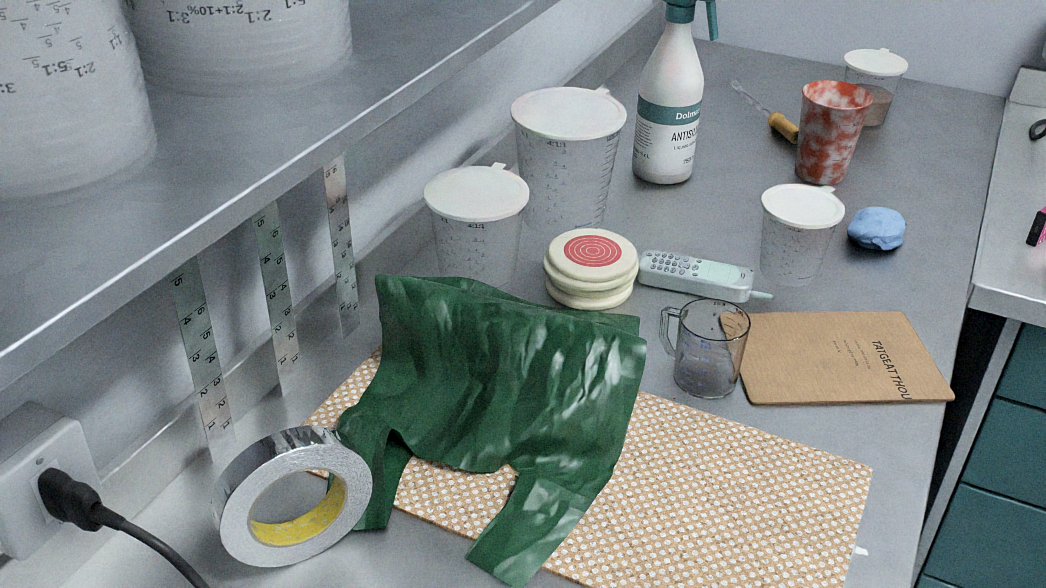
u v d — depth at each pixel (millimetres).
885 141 1436
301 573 773
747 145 1414
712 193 1295
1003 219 1258
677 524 819
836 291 1114
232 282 886
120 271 415
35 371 706
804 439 913
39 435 657
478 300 922
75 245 431
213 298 867
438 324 924
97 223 446
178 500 832
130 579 764
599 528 813
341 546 796
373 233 1092
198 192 472
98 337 753
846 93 1315
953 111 1530
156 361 822
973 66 1585
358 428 870
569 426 857
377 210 1086
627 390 873
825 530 818
